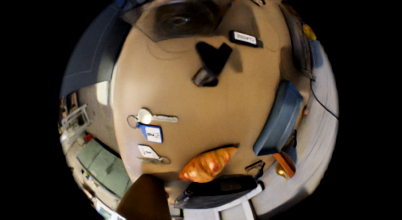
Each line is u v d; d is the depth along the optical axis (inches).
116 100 4.14
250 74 4.20
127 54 3.24
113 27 10.03
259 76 4.25
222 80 4.28
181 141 5.49
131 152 5.81
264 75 4.22
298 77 4.19
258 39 3.33
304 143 5.00
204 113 4.88
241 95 4.63
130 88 4.02
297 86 4.53
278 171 5.66
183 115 4.84
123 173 33.57
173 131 5.18
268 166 8.83
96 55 11.06
